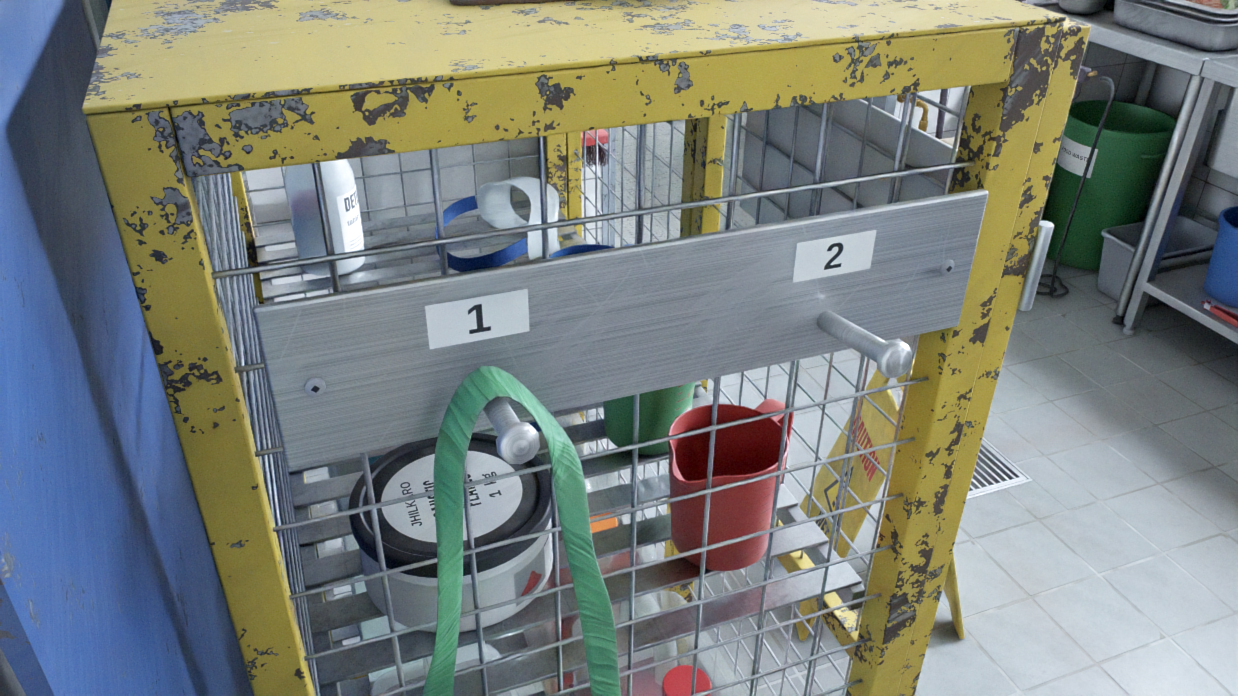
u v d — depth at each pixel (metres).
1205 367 3.008
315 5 0.511
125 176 0.380
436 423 0.485
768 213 0.901
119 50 0.431
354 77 0.400
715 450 0.808
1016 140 0.542
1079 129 3.370
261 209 2.712
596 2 0.526
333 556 0.780
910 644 0.778
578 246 1.037
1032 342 3.124
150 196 0.387
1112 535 2.351
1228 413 2.797
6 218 0.339
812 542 0.800
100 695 0.341
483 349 0.473
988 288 0.595
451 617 0.502
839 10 0.516
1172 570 2.252
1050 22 0.510
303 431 0.459
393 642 0.582
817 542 0.801
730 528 0.740
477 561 0.678
